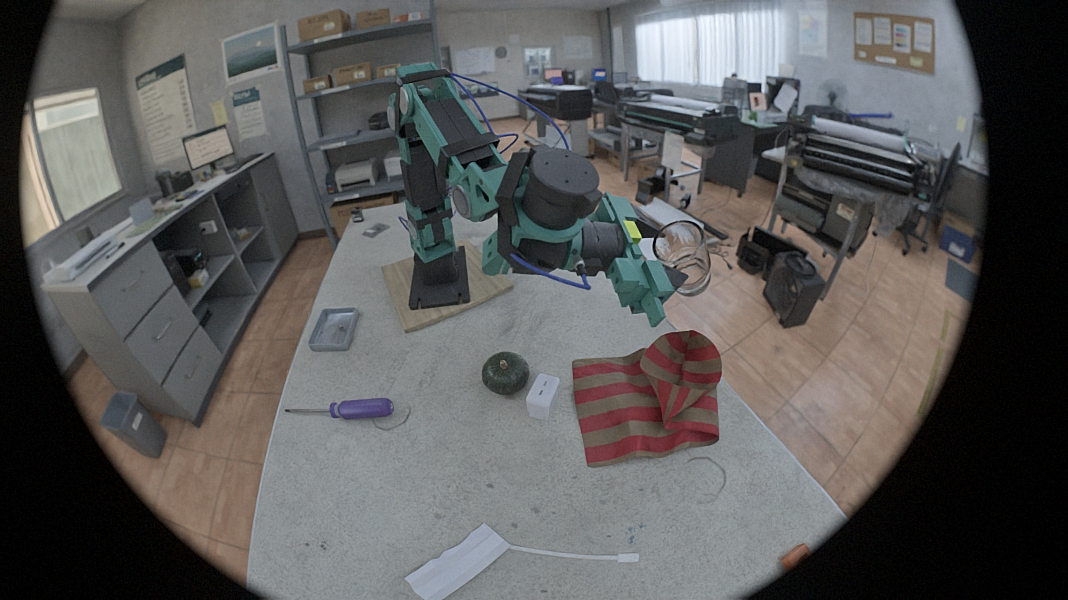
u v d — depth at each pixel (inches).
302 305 64.95
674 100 102.11
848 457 13.25
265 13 70.67
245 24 69.54
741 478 7.27
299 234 97.01
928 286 26.48
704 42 164.78
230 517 14.41
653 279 10.79
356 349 18.79
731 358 40.11
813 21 88.98
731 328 46.33
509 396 15.18
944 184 26.73
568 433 12.47
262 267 74.51
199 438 24.69
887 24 51.02
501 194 10.90
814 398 25.56
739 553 3.79
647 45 221.80
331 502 8.18
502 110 291.92
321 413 13.38
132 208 31.53
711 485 7.62
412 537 7.20
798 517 3.78
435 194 22.04
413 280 25.27
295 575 3.72
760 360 37.31
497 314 22.00
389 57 87.26
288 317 60.31
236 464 23.46
